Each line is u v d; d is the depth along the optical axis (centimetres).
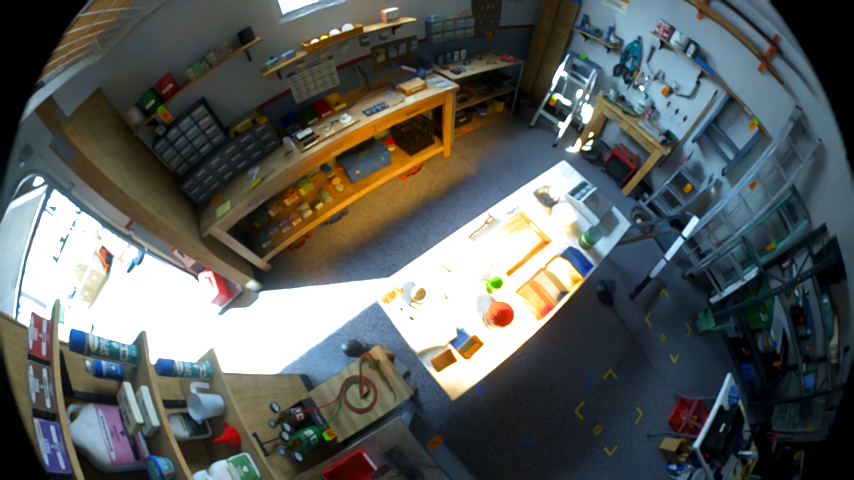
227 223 153.6
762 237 113.7
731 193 122.4
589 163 267.3
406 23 158.2
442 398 179.3
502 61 214.5
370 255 226.1
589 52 193.9
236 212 153.3
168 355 187.8
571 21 174.1
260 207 225.3
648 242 223.9
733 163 112.8
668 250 145.0
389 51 171.9
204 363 64.9
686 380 162.9
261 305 210.5
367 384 139.3
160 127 92.1
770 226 98.8
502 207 154.2
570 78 208.9
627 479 134.7
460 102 230.9
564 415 167.9
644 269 212.1
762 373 105.4
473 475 154.0
